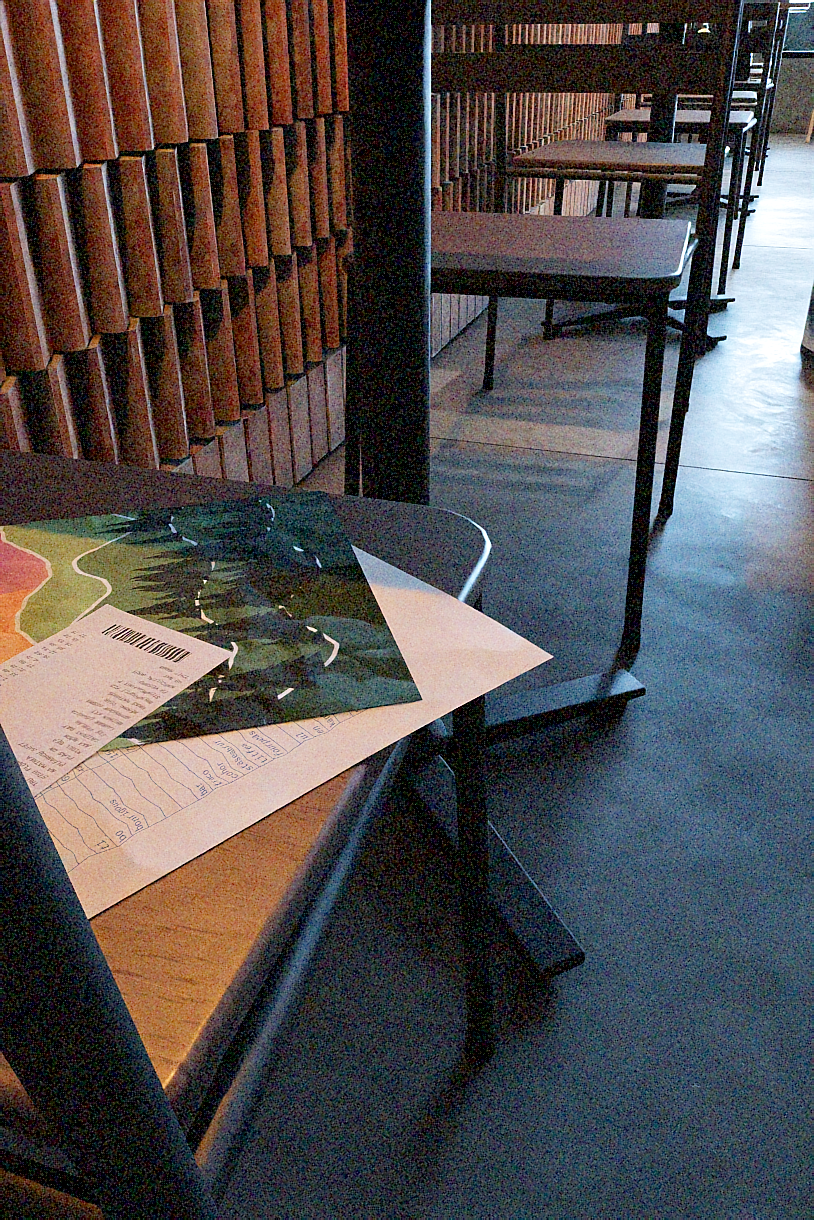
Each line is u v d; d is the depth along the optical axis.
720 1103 0.720
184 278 1.237
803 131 6.804
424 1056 0.755
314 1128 0.706
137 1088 0.171
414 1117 0.713
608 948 0.841
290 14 1.427
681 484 1.681
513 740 1.086
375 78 0.693
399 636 0.429
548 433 1.893
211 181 1.315
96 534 0.517
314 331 1.643
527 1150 0.691
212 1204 0.216
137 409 1.190
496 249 1.158
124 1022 0.165
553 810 0.989
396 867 0.924
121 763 0.356
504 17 1.317
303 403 1.651
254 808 0.335
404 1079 0.739
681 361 1.433
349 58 0.702
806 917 0.869
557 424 1.935
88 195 1.051
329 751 0.361
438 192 2.136
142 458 1.222
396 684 0.397
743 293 2.849
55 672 0.405
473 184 2.393
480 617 0.443
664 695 1.156
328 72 1.531
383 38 0.679
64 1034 0.150
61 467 0.597
